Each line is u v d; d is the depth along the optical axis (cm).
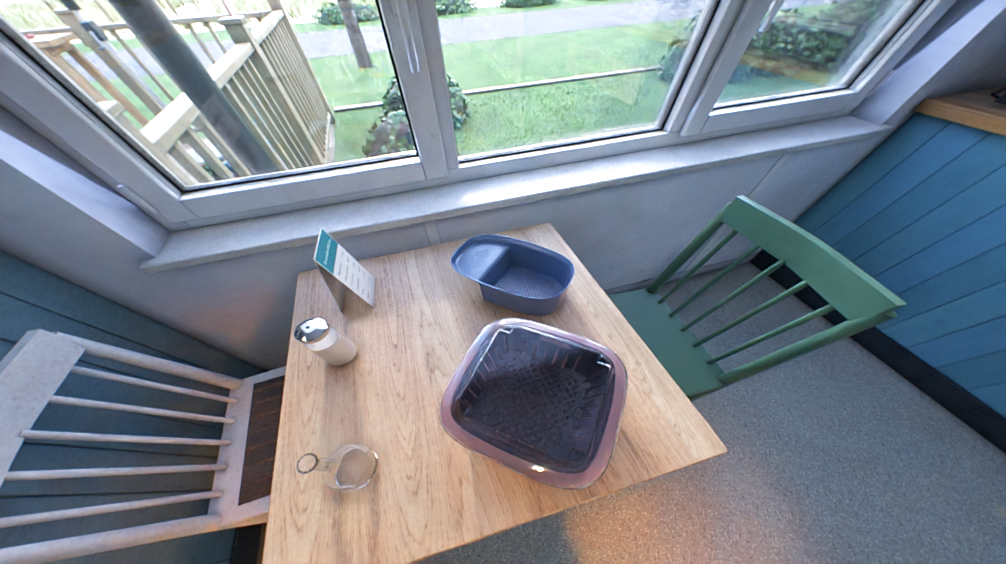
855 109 106.5
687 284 160.8
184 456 82.7
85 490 61.3
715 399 120.8
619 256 127.6
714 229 78.2
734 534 93.6
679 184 99.6
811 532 93.2
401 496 45.1
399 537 42.0
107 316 74.9
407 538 41.9
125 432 71.1
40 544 43.1
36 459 56.1
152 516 71.1
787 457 106.6
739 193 113.0
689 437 48.9
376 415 53.1
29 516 44.0
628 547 92.5
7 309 58.4
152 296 79.8
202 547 79.9
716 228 77.9
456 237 92.1
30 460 55.3
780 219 64.2
